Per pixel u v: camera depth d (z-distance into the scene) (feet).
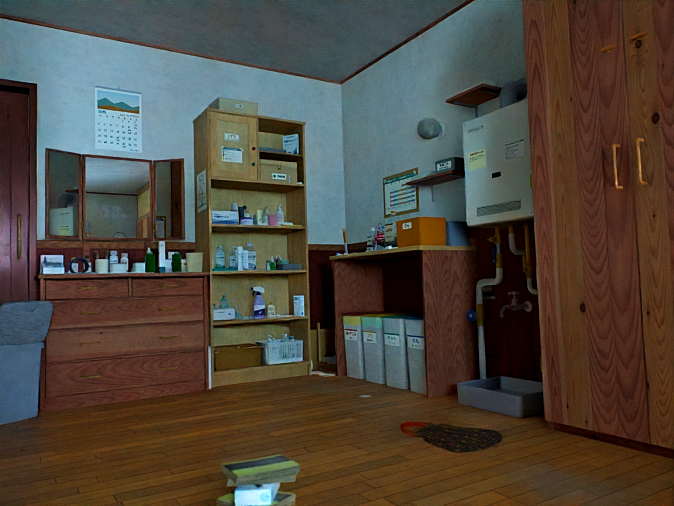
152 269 11.087
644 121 6.450
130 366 10.595
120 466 6.625
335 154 15.104
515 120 9.027
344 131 15.184
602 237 6.897
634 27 6.559
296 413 9.103
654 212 6.345
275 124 13.269
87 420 9.071
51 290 9.974
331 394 10.604
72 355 10.081
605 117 6.870
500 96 9.633
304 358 13.194
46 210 10.840
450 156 11.554
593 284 7.000
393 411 9.032
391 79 13.340
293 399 10.241
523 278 9.877
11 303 8.931
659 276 6.293
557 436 7.309
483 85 9.838
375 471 6.165
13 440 7.967
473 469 6.128
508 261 10.174
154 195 12.207
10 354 9.090
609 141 6.823
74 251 11.486
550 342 7.547
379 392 10.648
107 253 11.535
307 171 14.600
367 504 5.247
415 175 11.720
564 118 7.375
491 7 10.596
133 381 10.605
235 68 13.715
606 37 6.864
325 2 11.025
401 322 10.894
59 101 11.556
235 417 8.958
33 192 11.151
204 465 6.561
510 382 9.881
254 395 10.739
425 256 10.141
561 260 7.404
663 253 6.256
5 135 11.294
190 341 11.236
